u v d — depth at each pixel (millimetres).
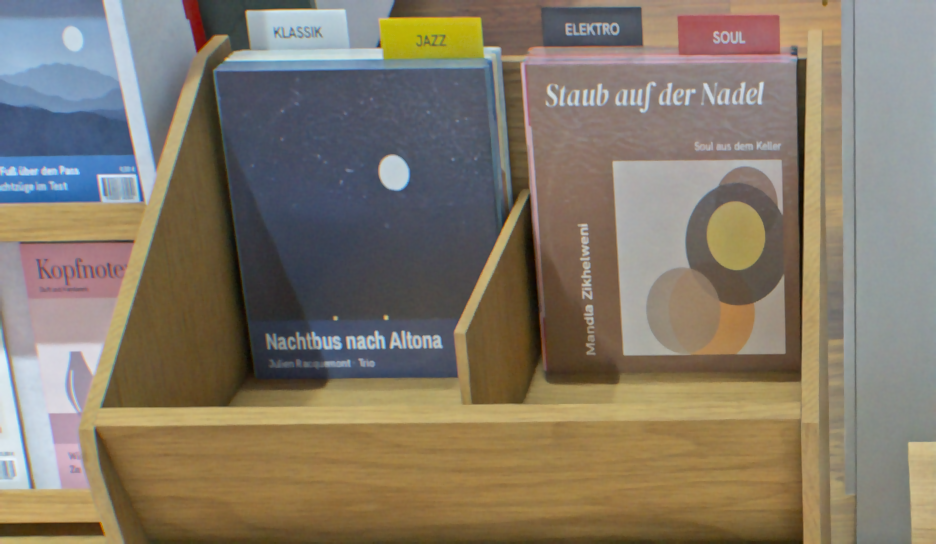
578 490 1626
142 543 1653
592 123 1845
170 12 1835
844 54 2253
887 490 2671
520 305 1877
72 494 2022
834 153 3559
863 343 2513
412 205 1866
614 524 1664
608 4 4008
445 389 1915
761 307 1925
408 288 1901
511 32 3913
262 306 1905
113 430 1552
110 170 1854
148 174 1797
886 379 2550
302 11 1862
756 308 1925
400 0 4021
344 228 1874
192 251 1784
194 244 1789
